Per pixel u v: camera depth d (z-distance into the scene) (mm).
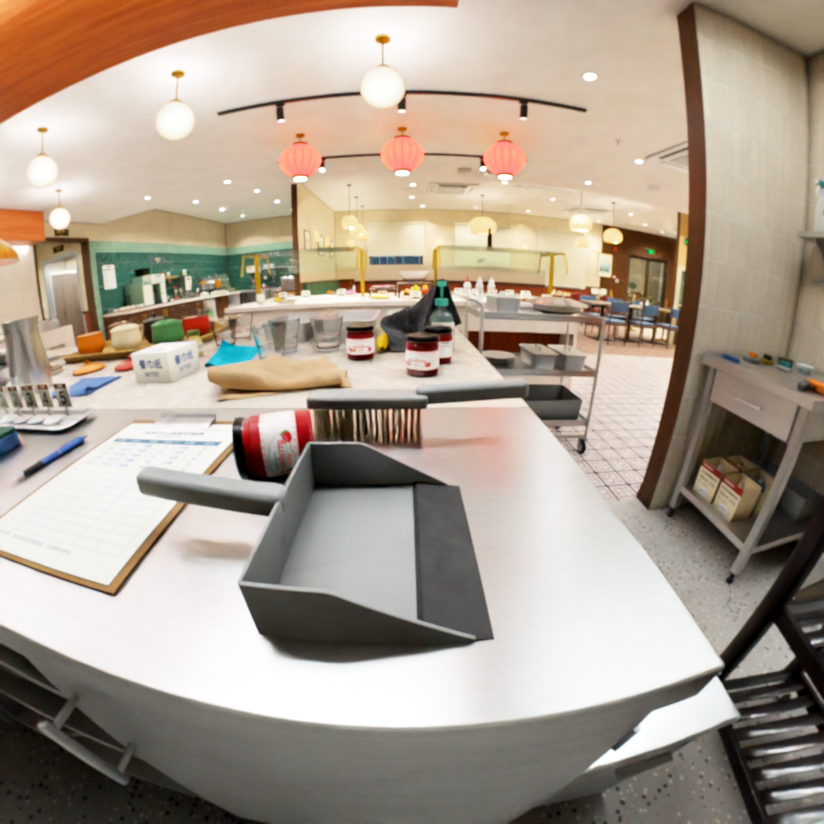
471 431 459
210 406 554
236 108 1993
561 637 178
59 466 347
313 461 331
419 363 679
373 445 425
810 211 969
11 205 2366
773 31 655
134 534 249
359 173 4143
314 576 228
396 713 142
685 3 722
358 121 2515
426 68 1679
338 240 9202
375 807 276
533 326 2791
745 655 532
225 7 677
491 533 274
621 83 1502
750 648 521
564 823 463
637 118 1901
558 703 138
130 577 210
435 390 406
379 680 160
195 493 236
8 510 247
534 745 182
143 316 5204
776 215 1023
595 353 5266
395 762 190
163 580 213
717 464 1358
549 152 3032
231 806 366
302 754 189
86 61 703
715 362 1196
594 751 203
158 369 688
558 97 1873
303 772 213
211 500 237
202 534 266
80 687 187
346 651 177
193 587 212
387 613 171
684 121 1719
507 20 1139
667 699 138
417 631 176
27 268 3163
